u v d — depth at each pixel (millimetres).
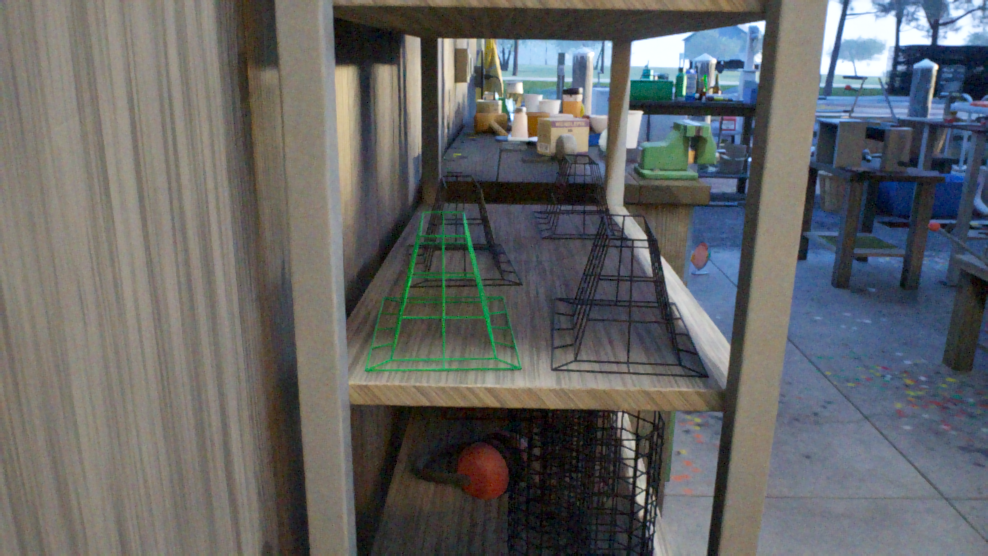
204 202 384
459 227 1297
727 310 3610
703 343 777
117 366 300
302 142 572
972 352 2903
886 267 4435
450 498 1135
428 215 1393
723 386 673
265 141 635
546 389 668
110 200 292
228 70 545
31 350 244
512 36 1237
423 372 694
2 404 230
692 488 2088
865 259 4563
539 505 1120
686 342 779
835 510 1989
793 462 2231
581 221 1362
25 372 241
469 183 1672
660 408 672
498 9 596
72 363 268
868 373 2888
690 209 1736
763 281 598
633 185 1668
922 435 2401
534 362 721
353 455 1036
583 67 9086
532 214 1416
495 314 856
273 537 674
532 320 838
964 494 2066
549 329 811
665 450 1874
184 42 356
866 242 4254
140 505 320
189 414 370
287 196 585
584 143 2145
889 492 2075
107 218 290
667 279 1005
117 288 299
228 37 543
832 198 6061
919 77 9091
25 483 241
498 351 747
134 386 314
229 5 543
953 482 2126
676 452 2282
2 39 226
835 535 1881
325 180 580
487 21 780
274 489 675
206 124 385
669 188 1668
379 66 1178
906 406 2608
